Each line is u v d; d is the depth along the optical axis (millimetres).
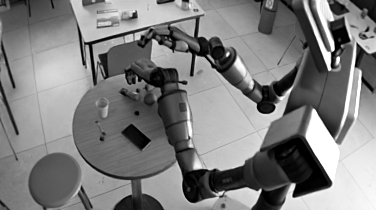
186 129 1400
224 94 3428
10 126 2886
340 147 3095
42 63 3507
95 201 2505
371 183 2827
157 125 1672
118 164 1498
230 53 1613
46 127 2929
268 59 3904
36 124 2938
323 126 966
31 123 2939
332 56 1097
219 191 1273
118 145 1568
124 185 2632
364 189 2778
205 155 2902
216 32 4165
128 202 2512
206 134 3058
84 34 2654
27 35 3836
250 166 1101
